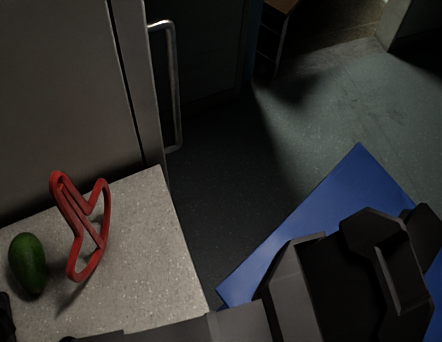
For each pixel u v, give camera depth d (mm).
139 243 607
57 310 544
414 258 223
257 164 1737
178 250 606
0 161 500
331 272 242
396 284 226
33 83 425
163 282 580
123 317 550
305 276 240
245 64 1797
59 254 587
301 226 634
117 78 492
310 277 249
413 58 2184
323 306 239
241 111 1873
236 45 1576
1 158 496
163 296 570
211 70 1639
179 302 567
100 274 578
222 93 1796
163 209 637
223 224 1592
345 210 653
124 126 581
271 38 1906
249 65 1817
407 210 650
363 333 218
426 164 1806
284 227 632
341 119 1895
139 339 198
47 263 577
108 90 501
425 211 601
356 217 237
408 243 228
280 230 629
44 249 588
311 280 248
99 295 562
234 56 1630
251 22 1576
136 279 579
